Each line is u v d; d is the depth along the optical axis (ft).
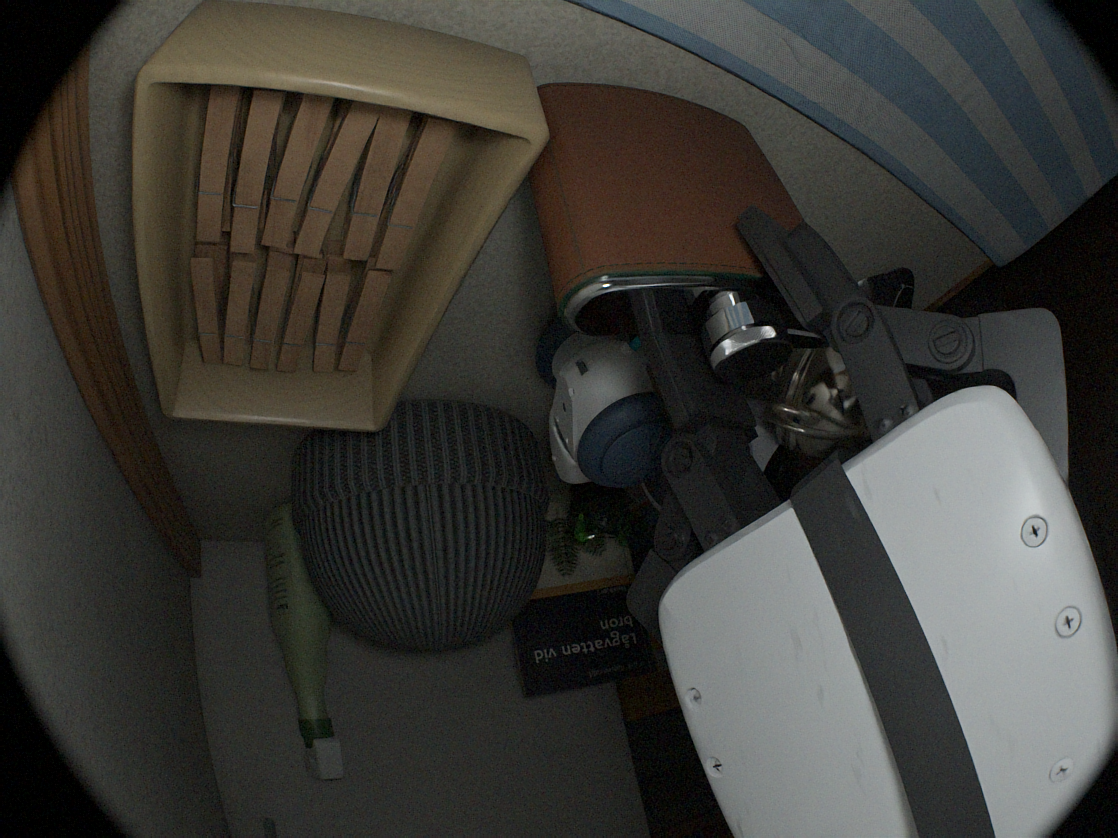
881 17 0.494
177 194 0.502
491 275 0.875
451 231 0.623
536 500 1.303
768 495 0.485
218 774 1.338
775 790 0.307
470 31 0.489
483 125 0.443
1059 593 0.209
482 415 1.219
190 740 1.134
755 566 0.373
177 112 0.387
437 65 0.433
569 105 0.541
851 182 0.801
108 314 0.633
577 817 1.887
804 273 0.415
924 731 0.229
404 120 0.490
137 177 0.355
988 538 0.250
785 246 0.431
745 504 0.502
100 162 0.441
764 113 0.659
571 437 0.950
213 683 1.508
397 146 0.517
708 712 0.372
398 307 0.810
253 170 0.481
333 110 0.512
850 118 0.663
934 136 0.692
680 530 0.483
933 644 0.257
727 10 0.496
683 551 0.478
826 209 0.859
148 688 0.858
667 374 0.492
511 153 0.495
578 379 0.897
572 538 1.939
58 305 0.450
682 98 0.625
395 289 0.814
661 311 0.480
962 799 0.189
